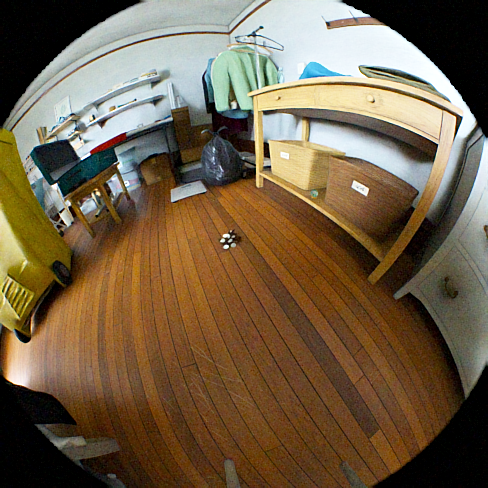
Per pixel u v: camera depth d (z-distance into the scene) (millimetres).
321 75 268
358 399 224
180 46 583
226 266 643
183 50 662
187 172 1279
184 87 1178
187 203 1073
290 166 816
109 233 931
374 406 178
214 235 787
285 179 922
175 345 421
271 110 668
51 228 543
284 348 402
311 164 678
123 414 202
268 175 999
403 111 122
